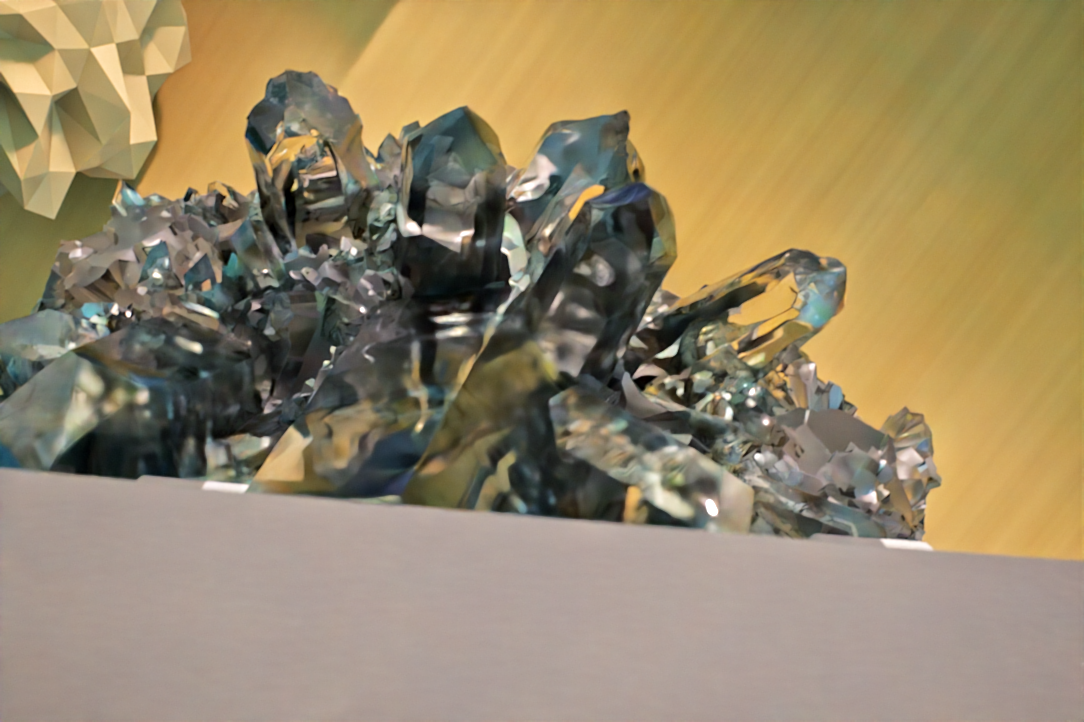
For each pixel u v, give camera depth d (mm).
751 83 283
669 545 59
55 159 288
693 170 288
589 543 59
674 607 54
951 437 278
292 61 308
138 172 319
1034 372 273
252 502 59
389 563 55
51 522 56
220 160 313
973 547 279
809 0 279
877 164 278
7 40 274
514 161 297
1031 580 59
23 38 274
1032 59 269
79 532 55
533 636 51
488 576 55
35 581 51
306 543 56
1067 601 57
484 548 57
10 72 273
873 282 280
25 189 286
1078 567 61
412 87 301
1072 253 270
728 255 287
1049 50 268
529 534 59
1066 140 269
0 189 299
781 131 283
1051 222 271
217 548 55
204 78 313
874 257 280
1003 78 271
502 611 52
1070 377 272
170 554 54
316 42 306
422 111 301
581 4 291
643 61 289
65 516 56
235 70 311
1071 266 270
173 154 316
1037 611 56
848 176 280
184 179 316
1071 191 269
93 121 285
